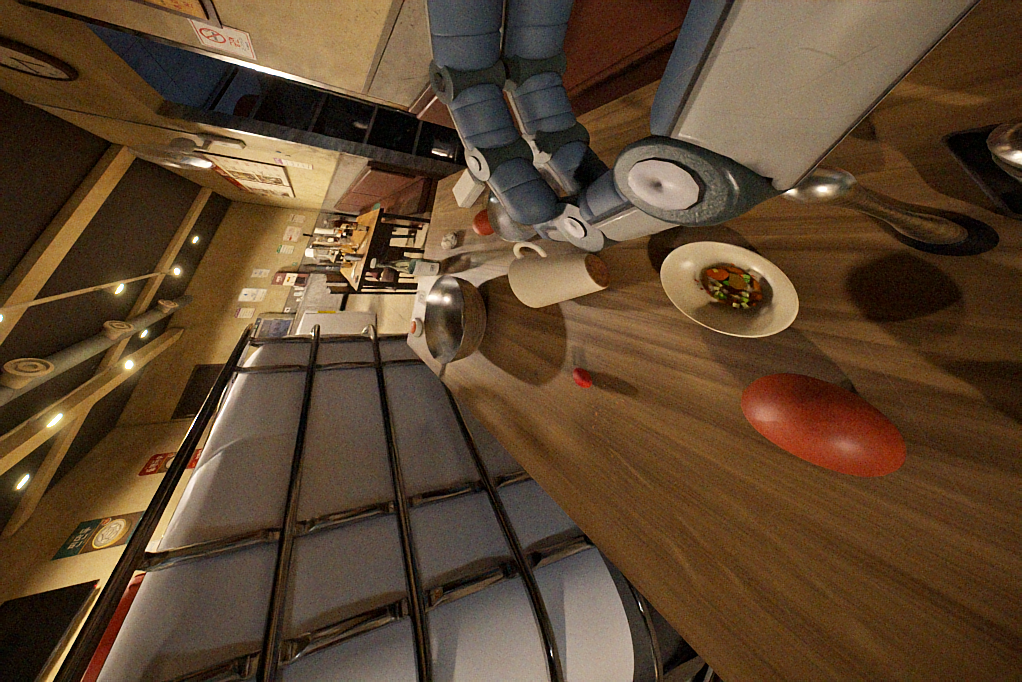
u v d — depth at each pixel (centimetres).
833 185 11.4
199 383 495.1
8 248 186.5
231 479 61.0
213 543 49.4
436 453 75.0
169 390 478.7
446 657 44.6
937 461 17.2
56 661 206.3
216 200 515.0
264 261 590.1
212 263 555.6
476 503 65.5
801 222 25.1
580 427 35.8
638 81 78.2
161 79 241.8
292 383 86.9
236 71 356.3
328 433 74.2
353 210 492.7
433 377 101.6
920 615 16.2
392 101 123.8
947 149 19.0
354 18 80.3
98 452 393.2
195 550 48.2
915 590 16.6
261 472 62.8
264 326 548.2
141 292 372.6
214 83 327.6
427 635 44.2
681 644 62.4
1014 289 16.9
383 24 81.5
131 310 363.7
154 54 224.2
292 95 531.5
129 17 88.8
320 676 40.5
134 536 47.5
